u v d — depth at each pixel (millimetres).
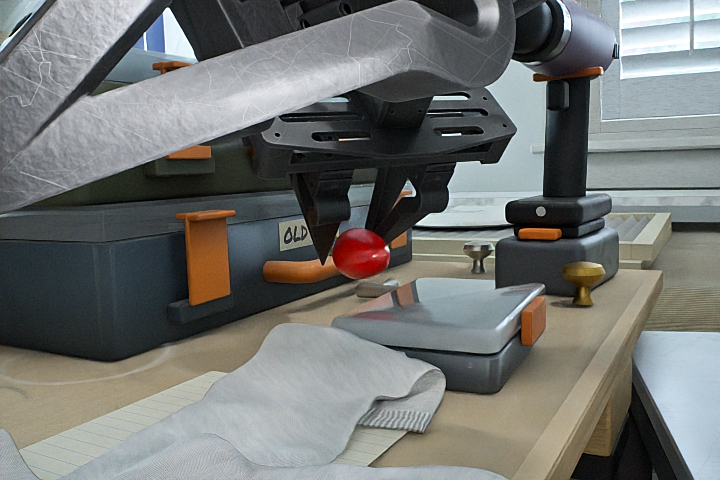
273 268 481
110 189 366
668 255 952
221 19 145
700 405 398
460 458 234
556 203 513
